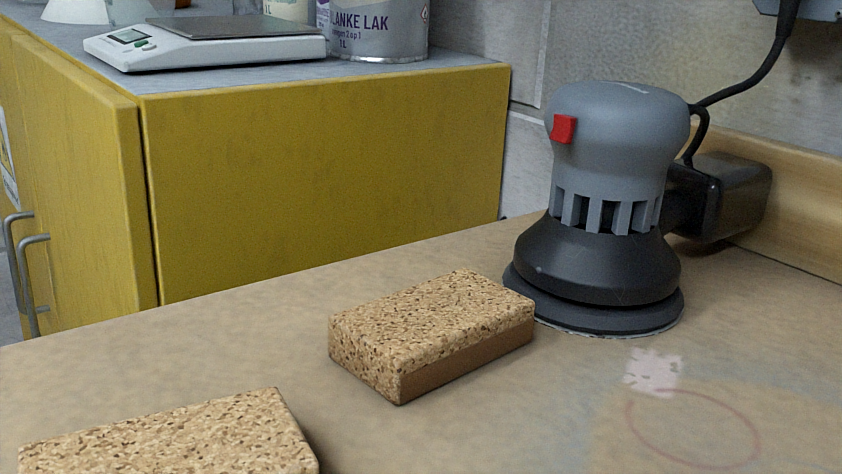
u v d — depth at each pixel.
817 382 0.427
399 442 0.361
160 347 0.430
